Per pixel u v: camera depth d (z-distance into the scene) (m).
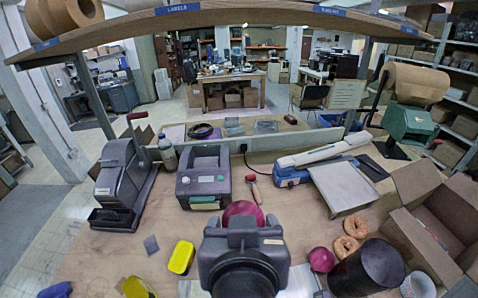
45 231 1.060
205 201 0.481
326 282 0.316
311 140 0.845
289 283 0.330
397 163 0.670
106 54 3.355
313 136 0.831
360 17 0.296
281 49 7.544
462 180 0.327
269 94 4.642
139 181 0.605
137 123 3.344
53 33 0.272
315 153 0.585
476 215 0.245
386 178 0.598
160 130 1.296
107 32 0.299
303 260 0.380
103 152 0.533
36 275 0.705
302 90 2.375
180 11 0.268
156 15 0.265
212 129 1.220
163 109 4.013
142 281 0.318
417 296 0.216
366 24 0.332
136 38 3.515
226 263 0.112
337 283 0.271
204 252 0.129
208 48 5.456
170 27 0.424
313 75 3.778
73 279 0.294
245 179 0.665
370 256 0.271
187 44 6.918
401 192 0.356
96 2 0.326
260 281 0.094
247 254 0.116
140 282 0.300
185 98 4.728
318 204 0.543
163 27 0.404
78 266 0.331
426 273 0.234
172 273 0.362
